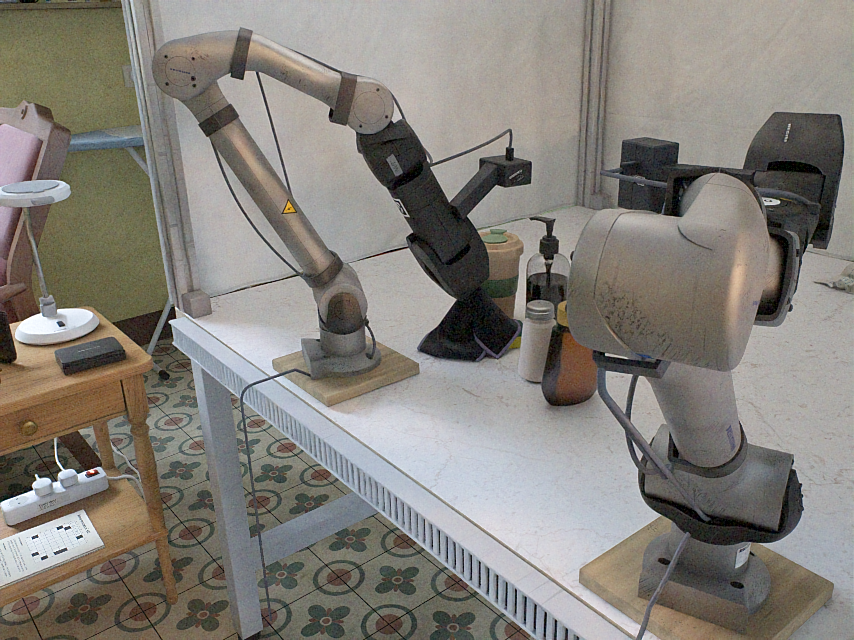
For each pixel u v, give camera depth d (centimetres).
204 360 123.8
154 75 88.9
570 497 81.9
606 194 194.5
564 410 99.4
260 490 217.2
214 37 89.5
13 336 165.9
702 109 170.2
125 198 293.8
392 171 99.3
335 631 167.3
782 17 151.5
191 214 136.0
